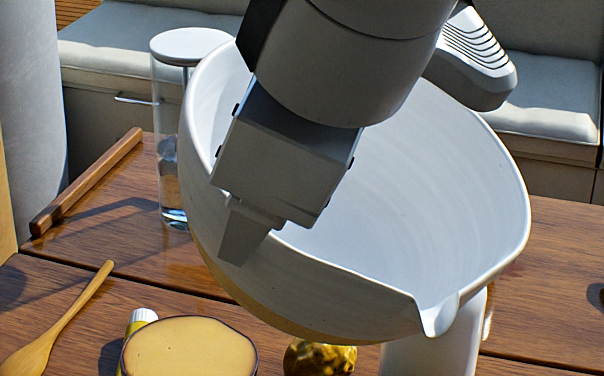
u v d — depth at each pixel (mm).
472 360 827
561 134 2020
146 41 2498
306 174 394
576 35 2372
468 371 828
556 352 945
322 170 388
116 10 2727
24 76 2046
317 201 403
